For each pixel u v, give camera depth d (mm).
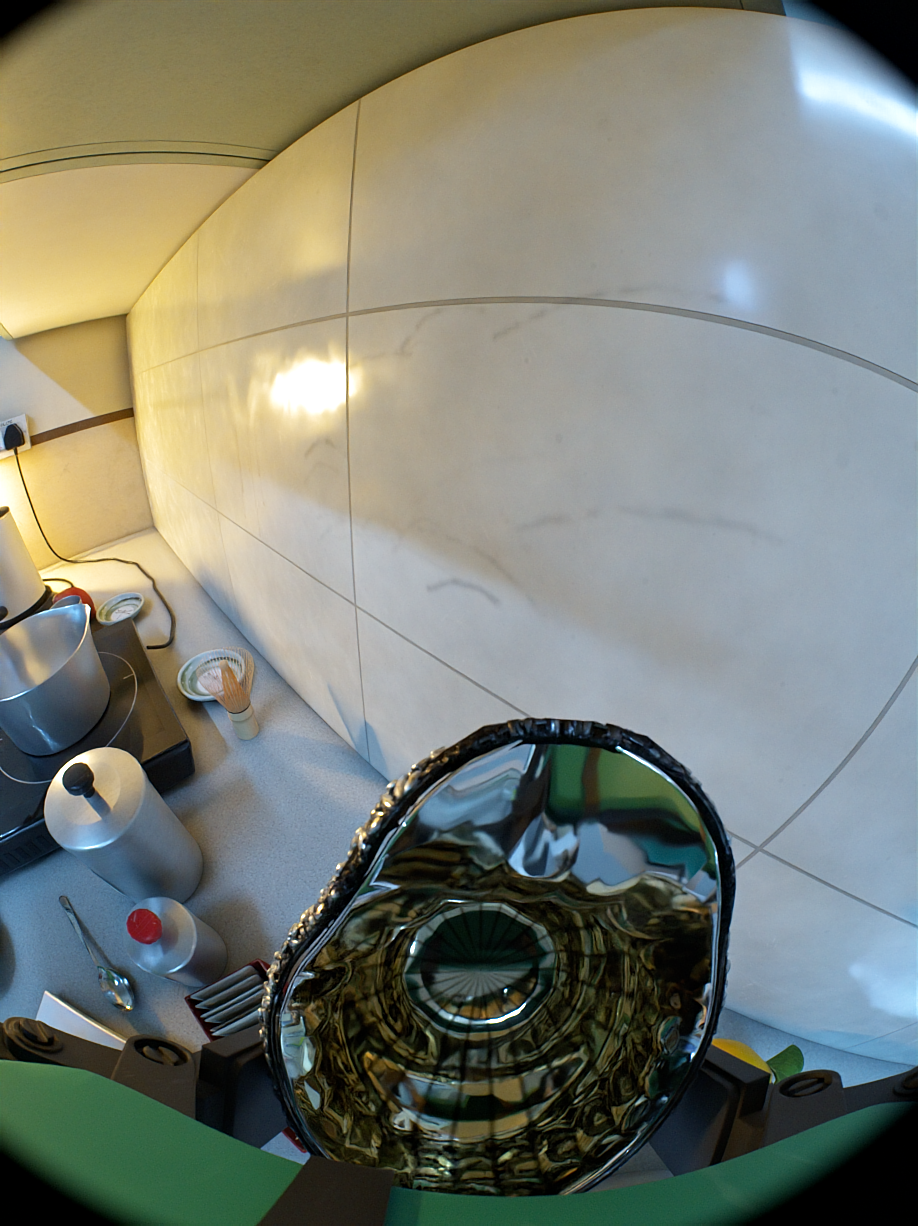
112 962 184
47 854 245
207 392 385
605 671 174
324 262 196
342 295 198
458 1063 66
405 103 111
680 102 52
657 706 160
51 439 652
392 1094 54
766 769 127
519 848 51
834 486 85
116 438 781
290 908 271
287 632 434
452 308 157
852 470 79
